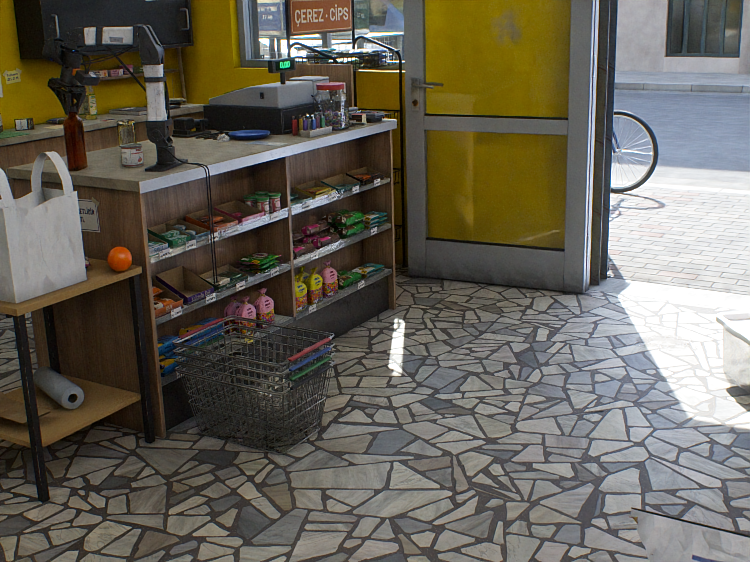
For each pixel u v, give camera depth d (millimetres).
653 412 3470
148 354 3301
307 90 4192
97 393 3308
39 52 4811
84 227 3305
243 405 3451
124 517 2862
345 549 2669
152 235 3322
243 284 3649
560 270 4829
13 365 4082
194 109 5598
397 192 5332
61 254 2949
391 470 3103
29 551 2696
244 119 4128
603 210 4968
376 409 3558
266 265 3785
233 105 4153
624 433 3312
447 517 2815
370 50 4875
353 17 5143
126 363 3370
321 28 4910
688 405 3520
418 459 3171
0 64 4800
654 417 3428
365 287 4468
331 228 4293
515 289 4928
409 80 4902
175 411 3454
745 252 5488
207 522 2825
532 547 2652
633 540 2671
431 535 2725
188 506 2915
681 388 3667
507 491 2954
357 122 4196
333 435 3358
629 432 3320
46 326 3462
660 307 4596
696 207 6623
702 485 2955
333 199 4099
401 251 5416
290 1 4666
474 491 2957
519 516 2812
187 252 3613
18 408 3116
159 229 3412
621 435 3298
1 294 2854
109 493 3003
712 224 6153
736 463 3082
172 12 5529
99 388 3350
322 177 4309
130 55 5528
